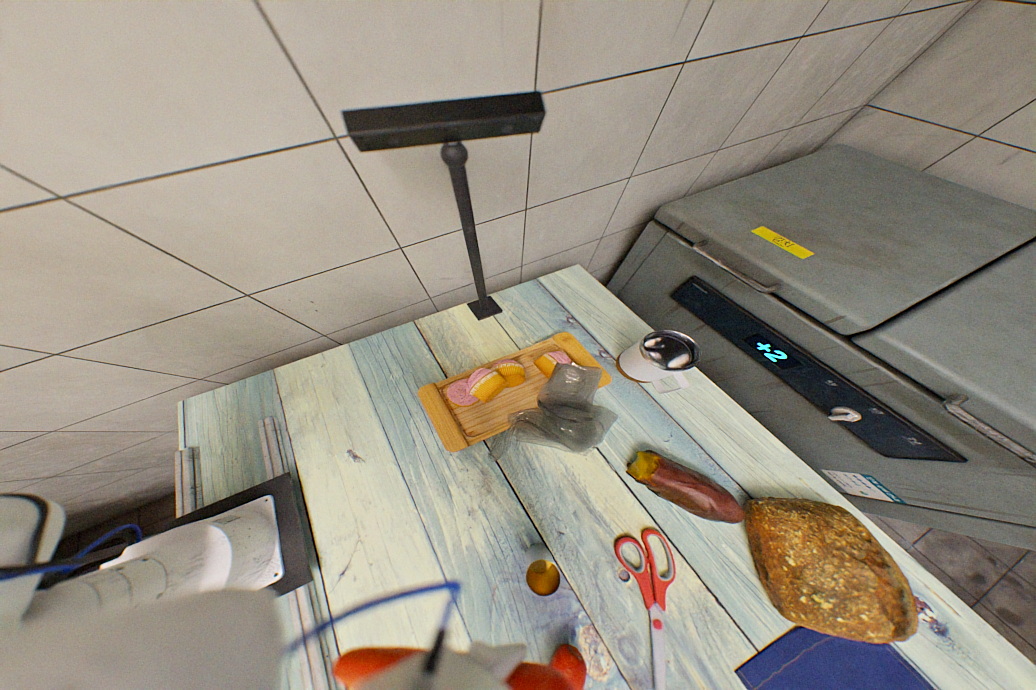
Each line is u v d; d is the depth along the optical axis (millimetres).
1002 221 588
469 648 157
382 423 498
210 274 378
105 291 340
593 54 338
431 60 279
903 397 481
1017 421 388
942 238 566
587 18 303
